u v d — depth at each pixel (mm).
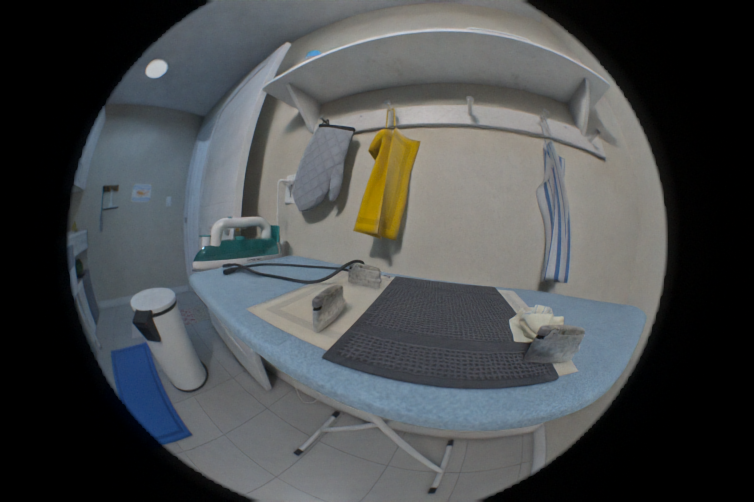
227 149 658
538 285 331
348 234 543
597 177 204
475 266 406
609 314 97
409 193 461
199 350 780
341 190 543
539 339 99
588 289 244
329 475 206
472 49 197
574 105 162
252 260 460
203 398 413
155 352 326
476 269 405
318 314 178
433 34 184
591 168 212
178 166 1282
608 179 175
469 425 63
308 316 214
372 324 204
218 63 594
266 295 258
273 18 332
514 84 262
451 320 212
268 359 139
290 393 711
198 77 633
